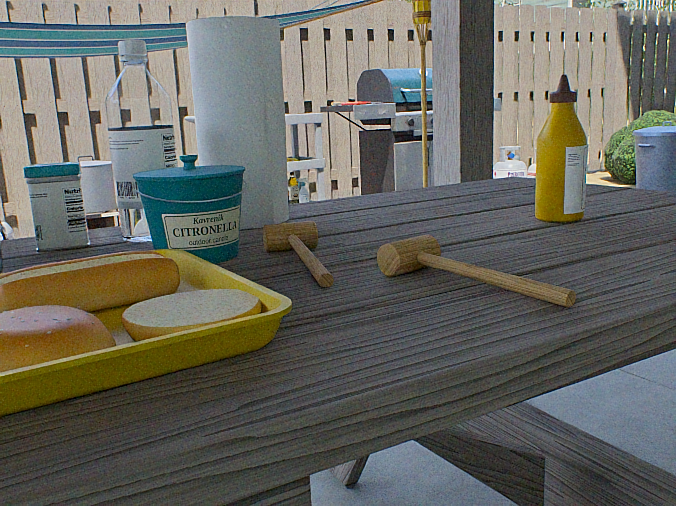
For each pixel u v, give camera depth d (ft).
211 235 2.317
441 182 10.117
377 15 19.272
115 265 1.792
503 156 19.964
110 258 1.906
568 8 22.924
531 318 1.623
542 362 1.457
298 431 1.171
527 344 1.455
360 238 2.680
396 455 5.780
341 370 1.362
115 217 16.585
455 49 9.388
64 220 2.716
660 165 15.236
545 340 1.474
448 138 9.816
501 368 1.397
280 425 1.152
